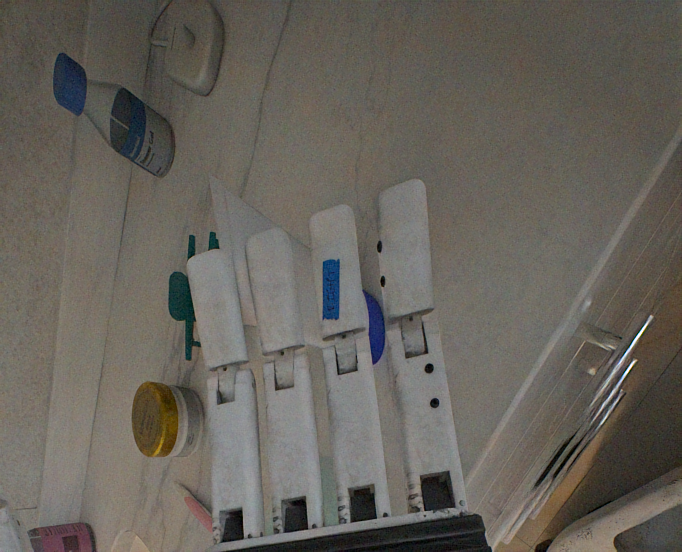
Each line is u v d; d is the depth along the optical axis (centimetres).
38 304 44.8
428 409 10.4
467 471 22.6
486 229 20.9
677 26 15.7
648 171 16.7
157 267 41.6
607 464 83.0
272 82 29.4
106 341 50.8
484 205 20.8
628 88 16.8
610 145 17.4
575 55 17.9
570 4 17.8
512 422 22.3
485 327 21.3
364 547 8.6
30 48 34.5
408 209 10.2
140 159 36.6
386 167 24.2
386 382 25.4
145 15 37.4
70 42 36.0
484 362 21.5
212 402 12.2
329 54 26.1
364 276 25.8
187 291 32.9
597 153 17.7
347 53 25.2
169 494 44.0
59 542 54.1
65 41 35.8
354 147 25.5
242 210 16.3
